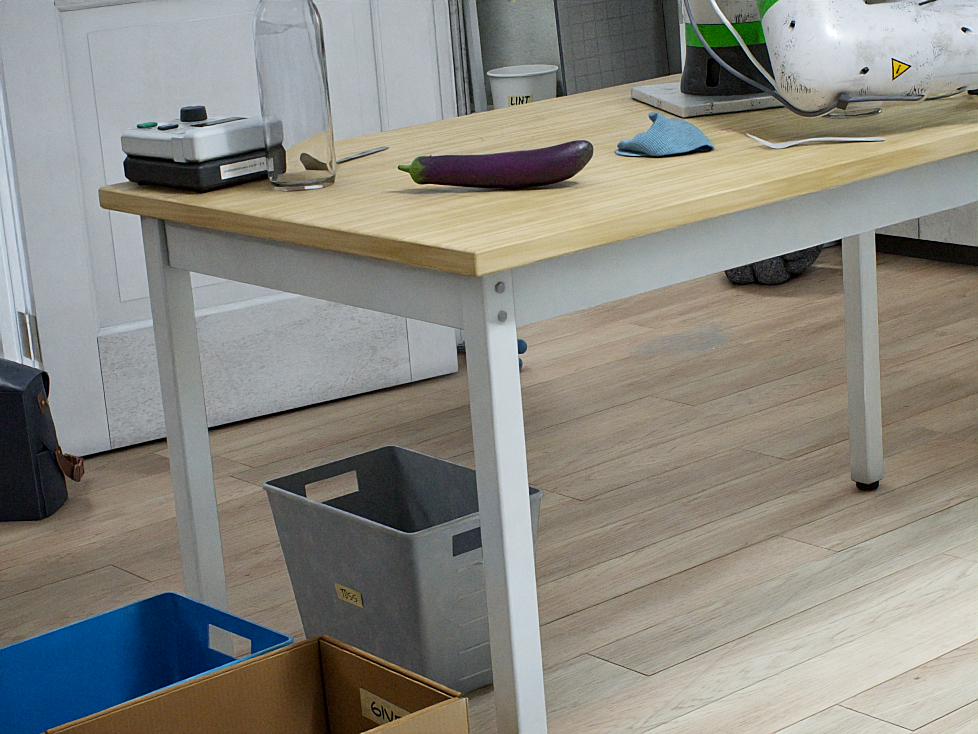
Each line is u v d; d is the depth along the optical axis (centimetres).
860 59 259.6
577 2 646.4
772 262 515.2
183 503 283.1
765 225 251.0
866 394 363.7
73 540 376.3
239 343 434.9
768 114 289.4
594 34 651.6
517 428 230.2
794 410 418.2
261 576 351.3
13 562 367.5
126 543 372.6
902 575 329.3
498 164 248.6
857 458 368.0
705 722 283.9
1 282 419.1
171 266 274.1
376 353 451.1
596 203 237.9
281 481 313.7
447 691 228.8
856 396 365.0
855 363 363.6
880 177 262.5
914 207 267.3
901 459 383.8
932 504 359.5
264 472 406.1
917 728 277.2
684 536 353.8
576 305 234.3
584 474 389.7
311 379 444.5
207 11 419.7
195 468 281.6
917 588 323.7
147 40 414.1
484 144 283.7
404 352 454.4
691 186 243.3
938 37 262.1
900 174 264.7
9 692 257.3
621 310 507.9
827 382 435.2
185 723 236.4
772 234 252.0
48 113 406.6
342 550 299.8
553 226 227.4
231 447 423.7
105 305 420.2
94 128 412.3
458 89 648.7
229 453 419.9
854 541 345.3
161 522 382.2
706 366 454.2
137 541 373.2
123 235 418.7
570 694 296.1
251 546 365.9
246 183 268.8
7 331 421.8
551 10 740.9
